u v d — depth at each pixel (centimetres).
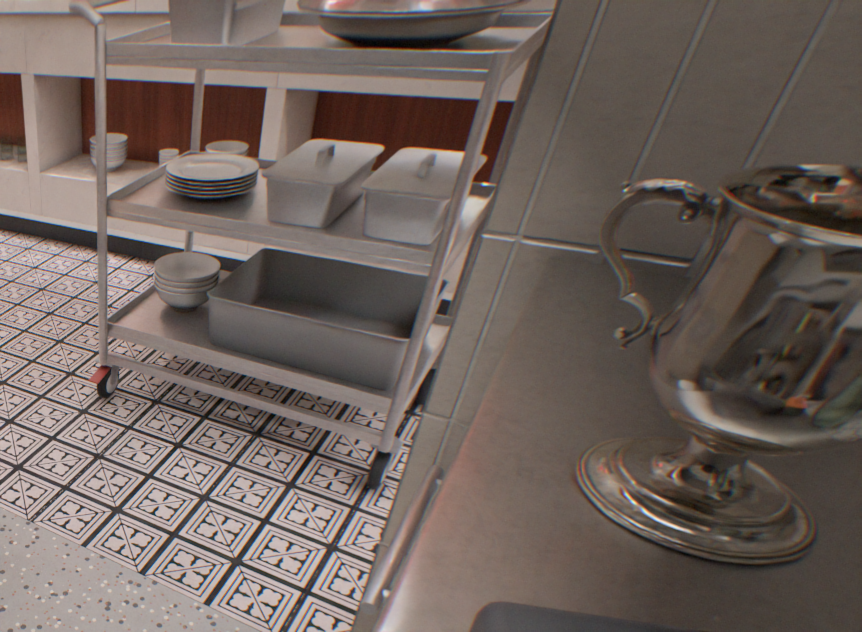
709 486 35.7
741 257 29.7
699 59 52.9
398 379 146.1
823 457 39.8
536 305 56.2
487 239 67.5
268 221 156.5
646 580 33.9
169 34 168.4
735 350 30.5
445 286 166.6
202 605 141.4
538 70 58.8
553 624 28.2
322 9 126.3
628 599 33.1
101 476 176.0
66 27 245.0
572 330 52.7
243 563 149.5
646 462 38.3
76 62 249.6
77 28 242.8
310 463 174.2
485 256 68.4
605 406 45.0
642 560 34.9
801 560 34.2
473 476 40.6
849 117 50.0
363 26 125.6
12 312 253.1
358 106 230.6
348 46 138.2
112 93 280.9
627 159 58.4
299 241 145.6
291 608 139.2
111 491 171.1
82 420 196.0
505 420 44.6
